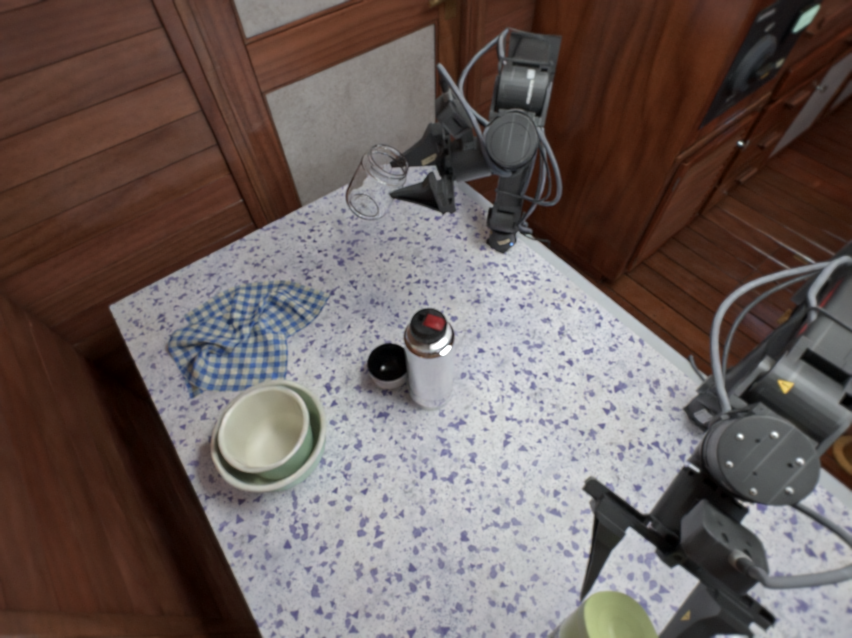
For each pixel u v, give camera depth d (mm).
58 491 755
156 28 903
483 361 946
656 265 2010
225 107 1071
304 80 1202
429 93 1501
